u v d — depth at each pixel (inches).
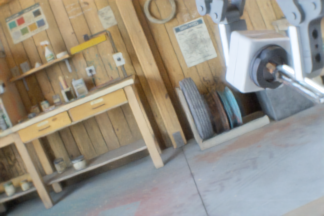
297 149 110.36
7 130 140.06
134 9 159.49
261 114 161.87
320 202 19.02
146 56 157.04
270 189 93.41
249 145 131.01
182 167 136.39
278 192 90.09
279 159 109.00
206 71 164.47
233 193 99.99
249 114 158.30
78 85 157.56
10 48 159.43
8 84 153.45
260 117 156.38
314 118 129.74
